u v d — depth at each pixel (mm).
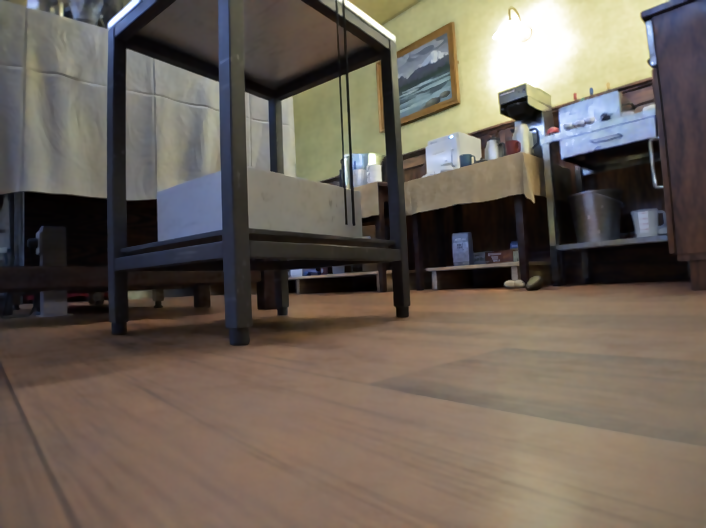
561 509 130
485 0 3410
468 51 3535
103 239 1780
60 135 986
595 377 293
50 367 432
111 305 761
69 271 1061
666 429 188
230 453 190
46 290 1458
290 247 627
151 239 1910
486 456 174
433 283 3069
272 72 1000
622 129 2175
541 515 127
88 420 245
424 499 142
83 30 1049
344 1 709
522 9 3182
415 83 3928
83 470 174
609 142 2222
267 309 1420
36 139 953
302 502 144
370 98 4382
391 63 878
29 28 966
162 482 162
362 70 4466
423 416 231
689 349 368
